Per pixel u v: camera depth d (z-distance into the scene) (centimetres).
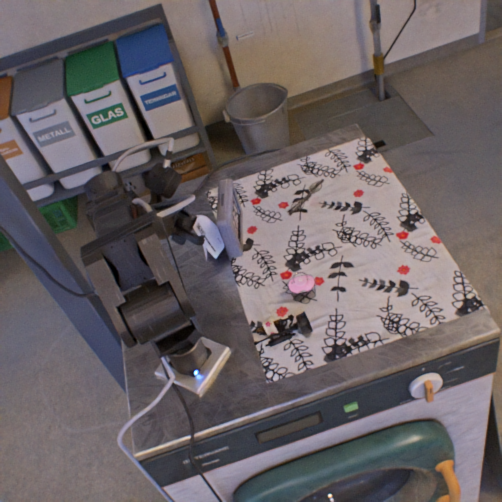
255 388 94.5
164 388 96.5
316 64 283.2
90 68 234.4
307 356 96.2
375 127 270.5
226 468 101.9
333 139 133.1
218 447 94.7
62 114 229.5
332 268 107.6
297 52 276.6
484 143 246.6
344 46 280.3
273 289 107.4
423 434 103.5
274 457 103.3
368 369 92.2
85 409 202.5
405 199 115.0
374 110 279.4
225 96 283.3
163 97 234.9
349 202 118.1
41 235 108.8
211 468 98.9
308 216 118.1
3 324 239.4
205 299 109.6
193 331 93.6
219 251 113.9
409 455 104.1
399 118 271.0
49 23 241.9
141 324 65.0
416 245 106.7
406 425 104.6
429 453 105.5
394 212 113.5
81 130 240.4
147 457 92.4
